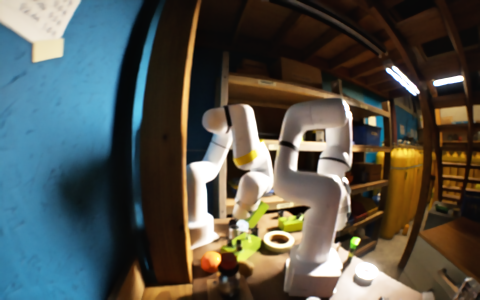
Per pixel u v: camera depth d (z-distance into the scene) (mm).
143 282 260
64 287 58
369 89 1928
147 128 280
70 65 107
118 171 273
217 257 362
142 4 243
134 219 332
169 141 292
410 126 2463
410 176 1518
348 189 400
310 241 296
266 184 464
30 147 63
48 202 85
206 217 541
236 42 1296
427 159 808
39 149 77
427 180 792
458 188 702
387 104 1288
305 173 342
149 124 281
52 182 96
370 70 1370
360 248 1261
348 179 1258
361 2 553
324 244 282
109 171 237
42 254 50
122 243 249
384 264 1003
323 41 1154
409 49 521
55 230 85
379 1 437
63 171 118
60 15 50
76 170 145
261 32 1248
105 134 222
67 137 126
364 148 1143
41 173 79
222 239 529
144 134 279
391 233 1397
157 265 284
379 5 442
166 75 286
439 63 353
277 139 1209
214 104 1225
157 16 367
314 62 1524
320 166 400
